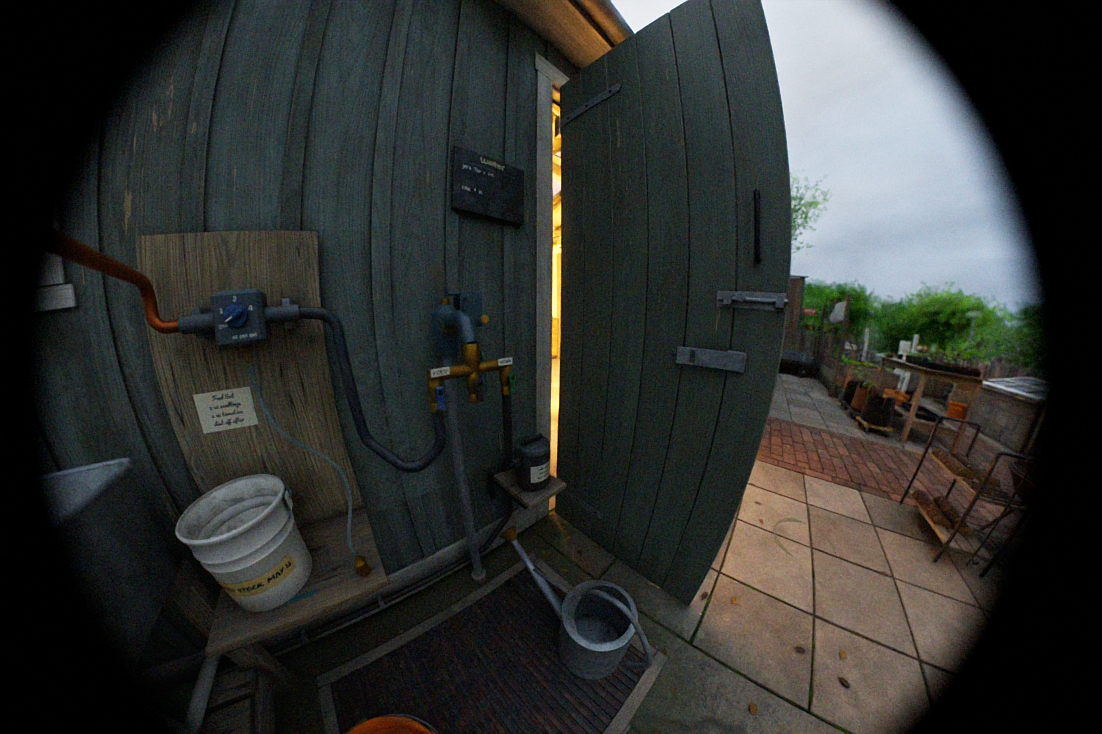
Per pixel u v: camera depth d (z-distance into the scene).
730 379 0.550
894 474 1.042
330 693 0.370
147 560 0.159
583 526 1.068
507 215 0.734
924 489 0.819
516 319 0.873
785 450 1.625
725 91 0.377
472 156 0.606
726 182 0.455
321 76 0.313
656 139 0.548
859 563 0.613
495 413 0.885
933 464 0.987
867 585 0.517
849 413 2.158
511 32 0.553
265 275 0.359
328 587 0.343
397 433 0.648
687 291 0.602
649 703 0.416
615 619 0.638
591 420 0.944
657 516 0.762
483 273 0.750
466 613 0.704
